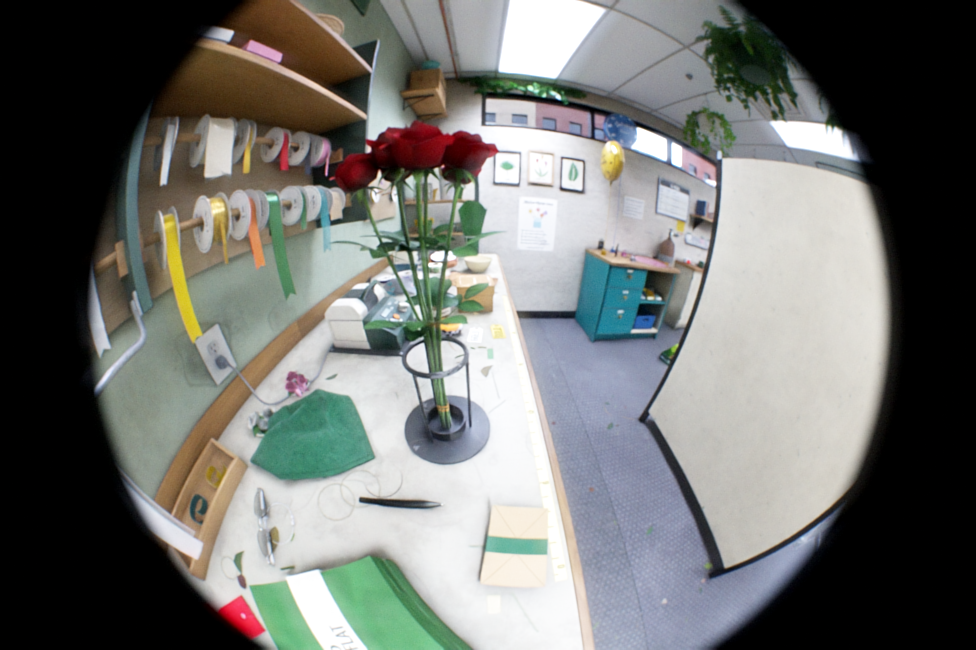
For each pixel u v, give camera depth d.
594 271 2.200
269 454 0.231
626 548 0.585
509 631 0.082
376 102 0.828
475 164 0.197
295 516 0.173
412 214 1.870
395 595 0.088
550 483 0.288
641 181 1.974
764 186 0.347
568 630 0.072
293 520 0.165
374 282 0.594
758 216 0.430
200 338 0.218
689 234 2.229
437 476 0.298
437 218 2.181
